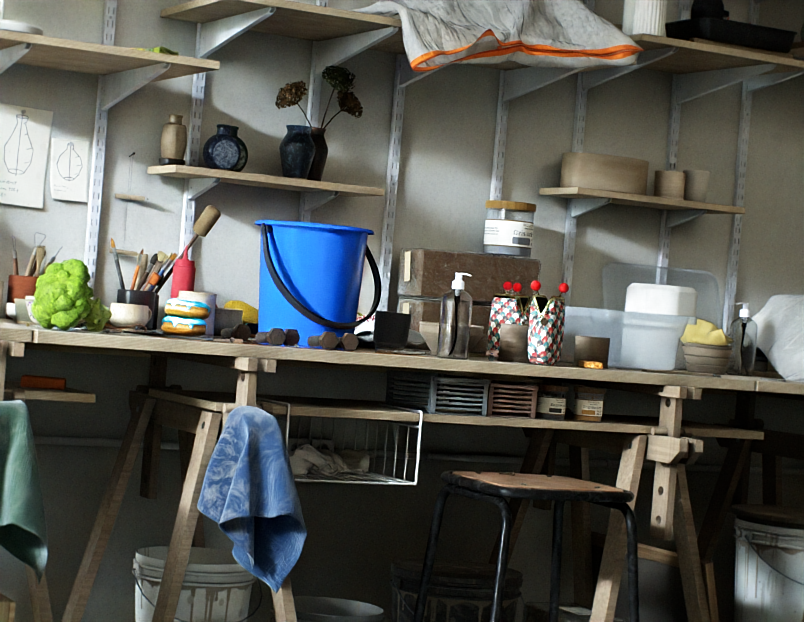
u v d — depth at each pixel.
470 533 5.155
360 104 4.943
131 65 4.338
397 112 4.977
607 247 5.322
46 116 4.552
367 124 4.955
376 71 4.960
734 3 5.489
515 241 4.973
